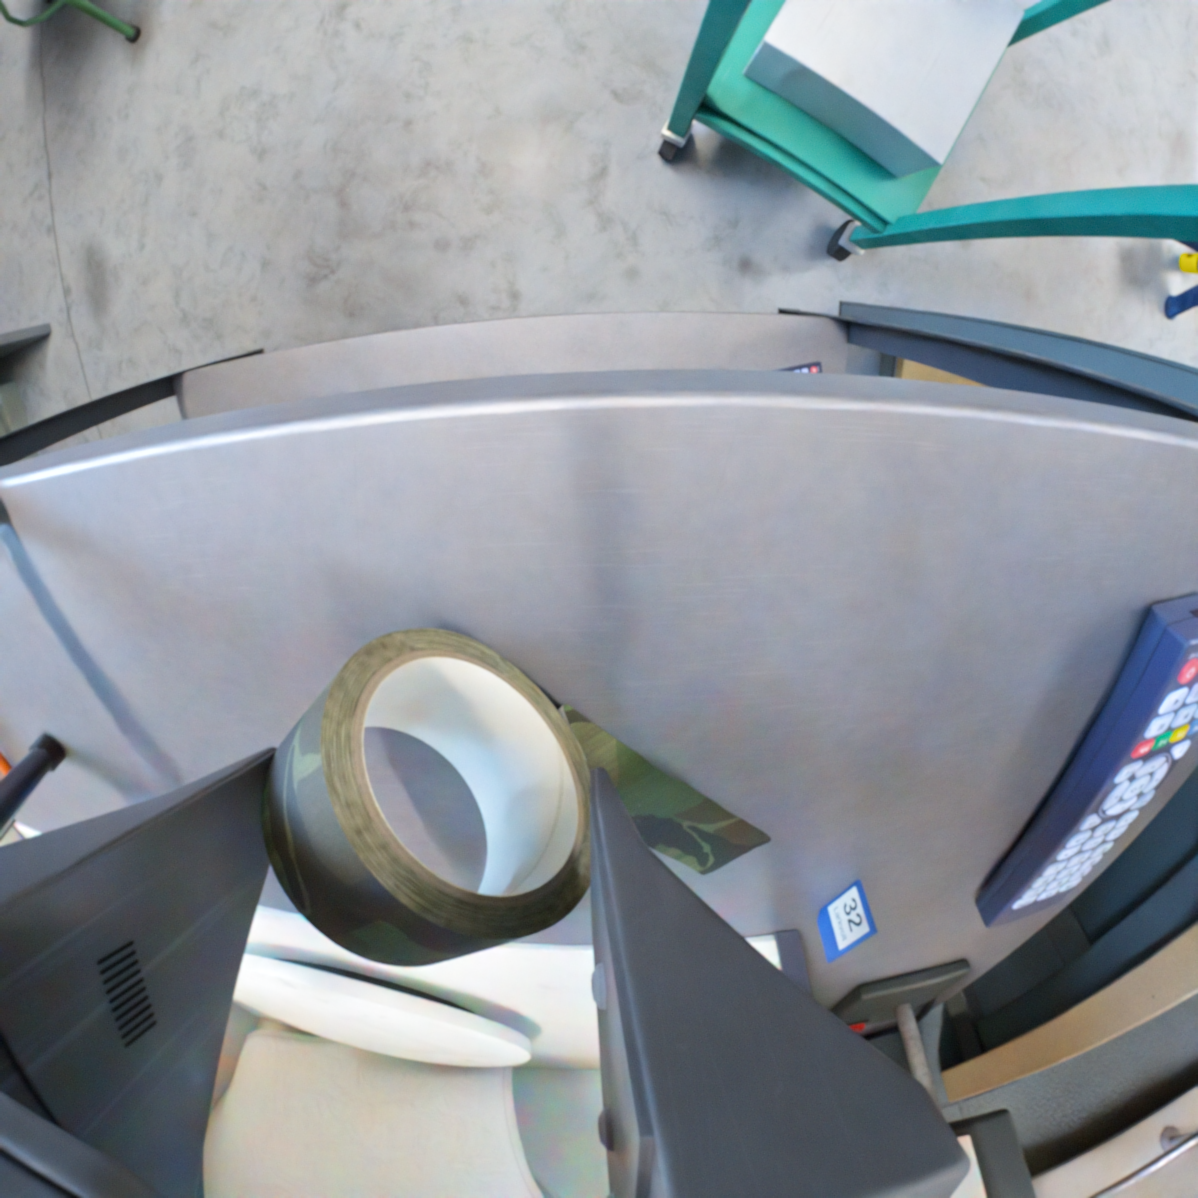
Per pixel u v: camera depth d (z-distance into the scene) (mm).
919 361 446
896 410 87
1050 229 293
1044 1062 242
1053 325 753
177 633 113
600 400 87
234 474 92
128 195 598
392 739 130
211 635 113
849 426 89
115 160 555
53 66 408
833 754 135
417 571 104
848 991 277
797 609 109
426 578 105
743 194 684
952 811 156
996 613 111
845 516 98
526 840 104
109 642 116
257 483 93
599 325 598
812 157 487
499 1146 252
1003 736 136
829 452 91
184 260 683
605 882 56
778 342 606
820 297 764
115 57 443
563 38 554
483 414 88
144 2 398
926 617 111
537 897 77
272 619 110
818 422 88
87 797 168
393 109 598
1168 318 705
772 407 87
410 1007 215
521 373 627
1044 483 93
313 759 67
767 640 113
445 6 512
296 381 617
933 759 139
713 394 87
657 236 721
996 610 110
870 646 115
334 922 67
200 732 134
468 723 116
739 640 113
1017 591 108
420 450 91
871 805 149
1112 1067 307
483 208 693
